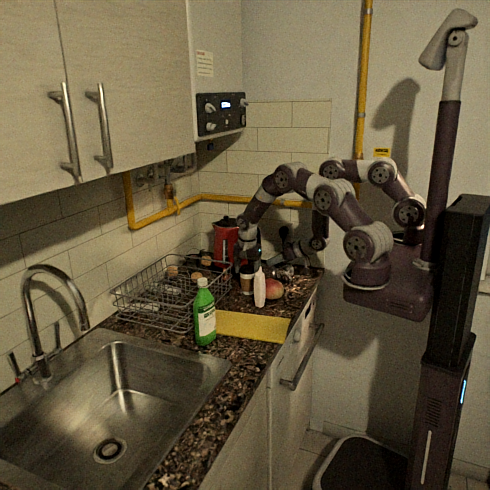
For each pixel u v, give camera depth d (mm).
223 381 1120
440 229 1158
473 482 1818
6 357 1104
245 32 1647
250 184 1835
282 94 1663
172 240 1796
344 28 1499
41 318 1196
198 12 1252
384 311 1109
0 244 1052
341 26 1501
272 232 1865
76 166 779
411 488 1327
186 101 1181
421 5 1384
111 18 877
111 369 1319
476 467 1811
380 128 1554
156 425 1202
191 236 1945
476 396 1723
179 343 1296
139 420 1222
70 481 1034
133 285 1578
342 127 1609
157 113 1062
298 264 1861
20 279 1118
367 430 1995
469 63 1380
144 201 1583
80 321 987
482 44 1350
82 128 837
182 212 1847
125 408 1271
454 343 1130
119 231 1469
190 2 1208
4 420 1002
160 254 1723
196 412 1010
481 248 1106
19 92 701
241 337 1318
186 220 1886
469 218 1019
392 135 1545
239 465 1189
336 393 2002
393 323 1773
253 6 1604
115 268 1471
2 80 671
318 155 1672
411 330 1750
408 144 1532
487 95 1387
